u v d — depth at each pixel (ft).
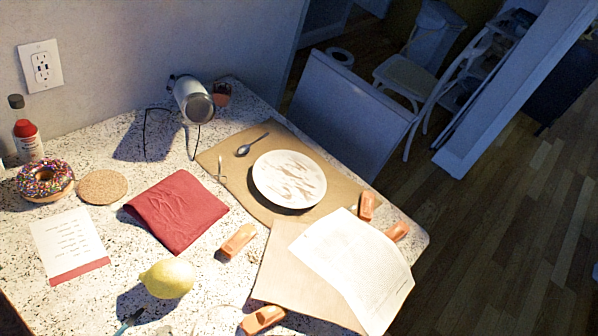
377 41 12.846
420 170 8.896
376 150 4.589
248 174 3.375
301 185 3.431
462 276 7.145
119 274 2.508
